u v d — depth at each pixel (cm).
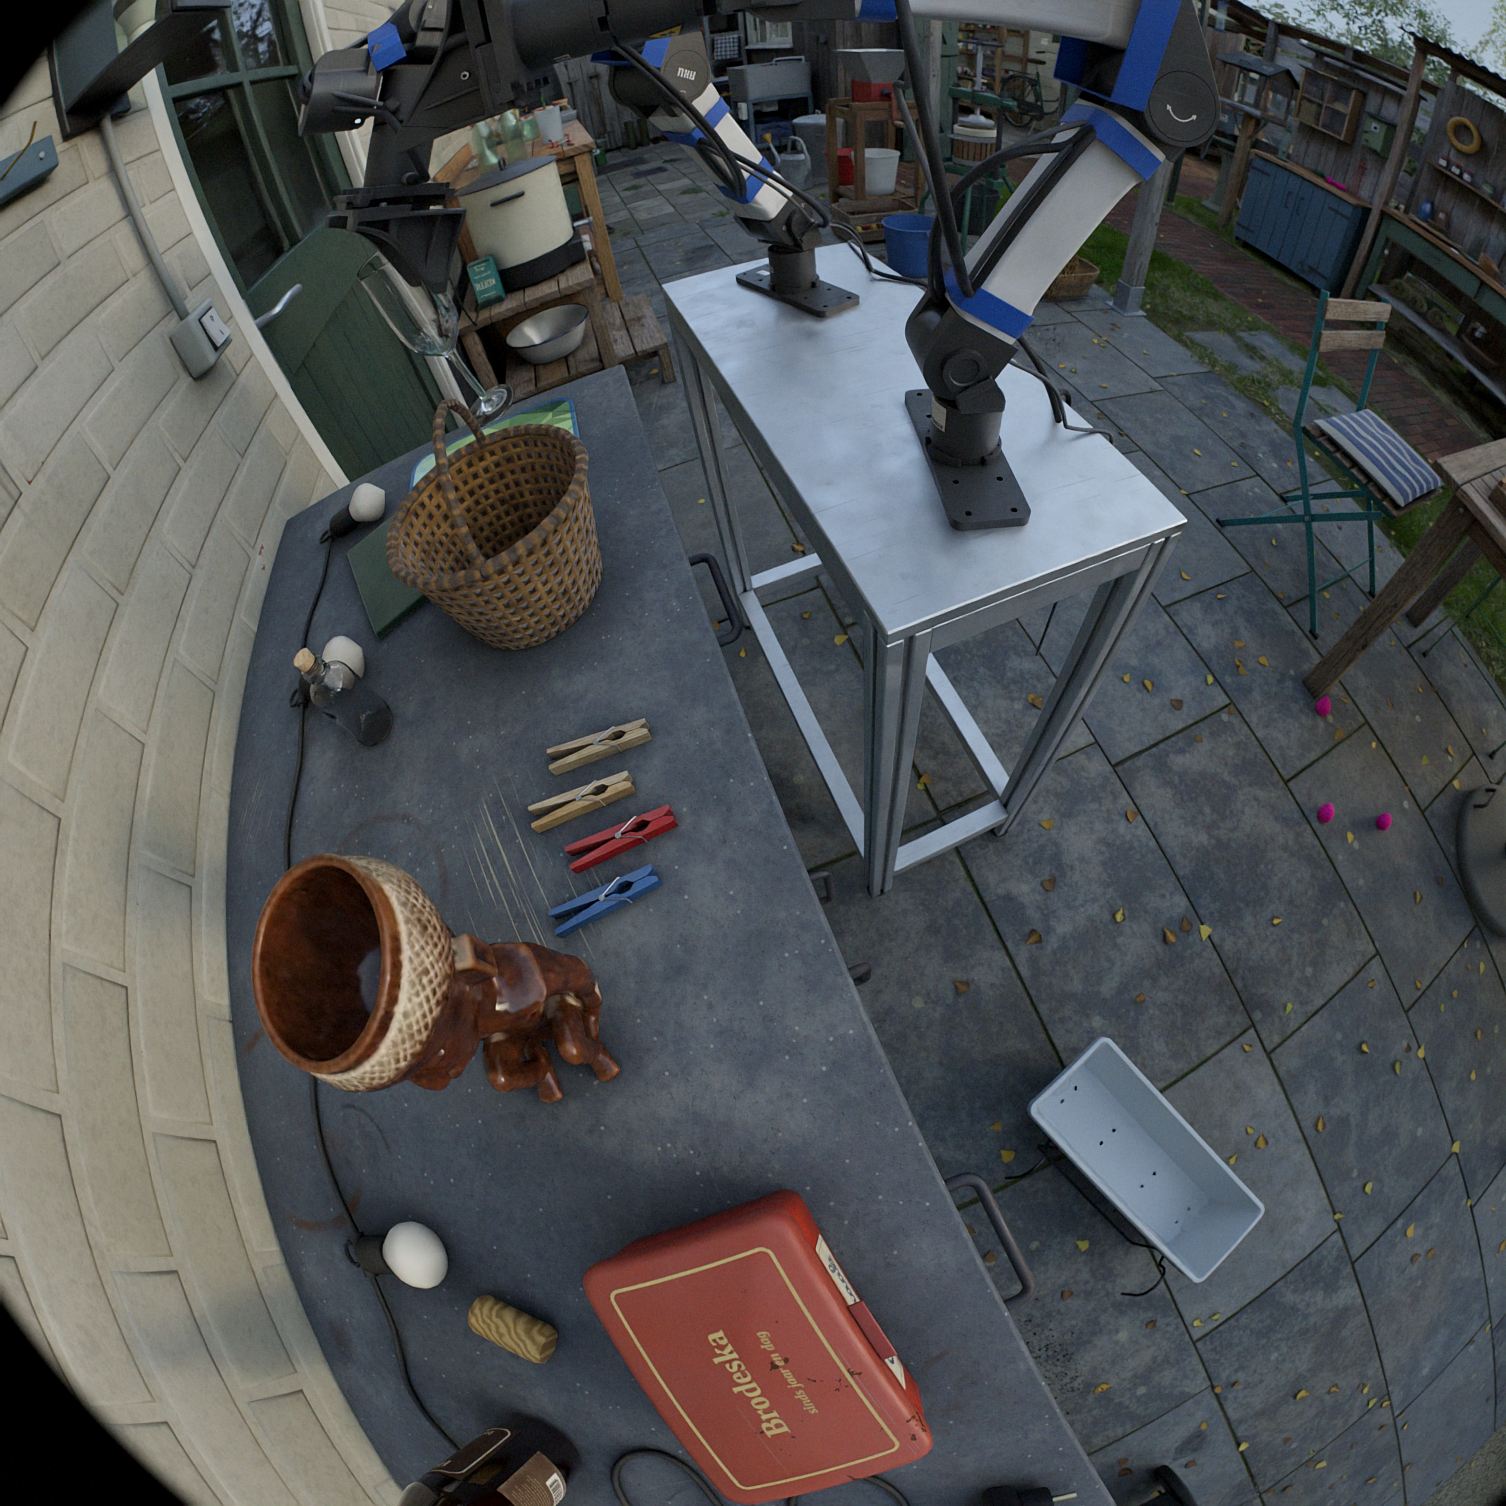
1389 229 206.0
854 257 81.1
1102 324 231.0
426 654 45.4
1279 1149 86.0
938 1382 20.7
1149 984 106.9
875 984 110.3
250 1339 11.9
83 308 17.4
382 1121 27.5
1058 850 121.7
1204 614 150.4
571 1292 23.3
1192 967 107.6
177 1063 21.8
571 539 40.0
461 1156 27.1
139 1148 14.2
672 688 42.8
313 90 17.7
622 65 37.5
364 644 46.4
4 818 12.6
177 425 35.9
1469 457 79.1
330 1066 12.9
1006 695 139.9
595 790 38.5
